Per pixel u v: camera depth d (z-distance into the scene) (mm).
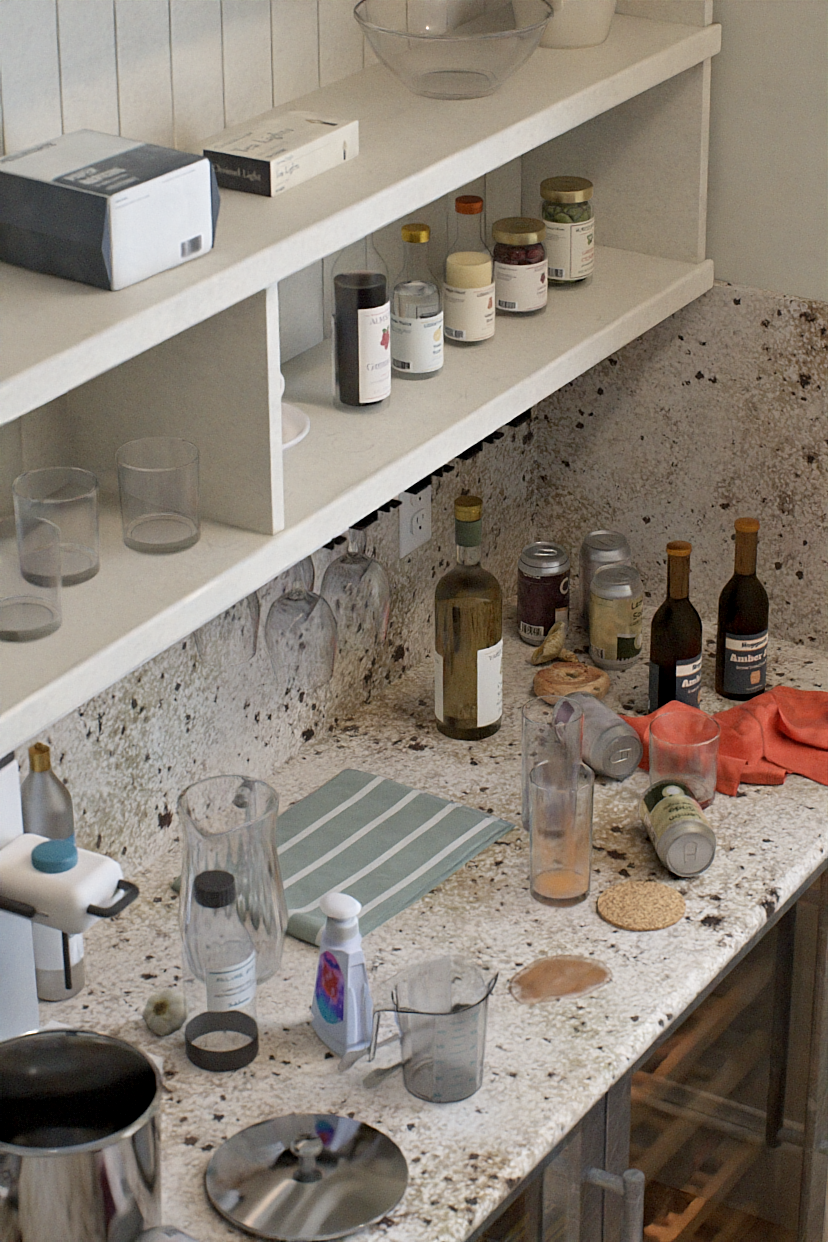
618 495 3768
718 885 3170
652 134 3535
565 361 3280
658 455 3714
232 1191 2650
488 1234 3073
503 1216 3052
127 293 2615
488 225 3606
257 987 2988
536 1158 2743
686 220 3551
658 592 3787
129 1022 2928
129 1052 2590
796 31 3430
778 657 3666
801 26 3424
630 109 3539
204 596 2737
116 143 2713
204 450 2856
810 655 3671
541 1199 3024
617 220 3603
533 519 3845
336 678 3483
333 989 2862
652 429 3706
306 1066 2860
